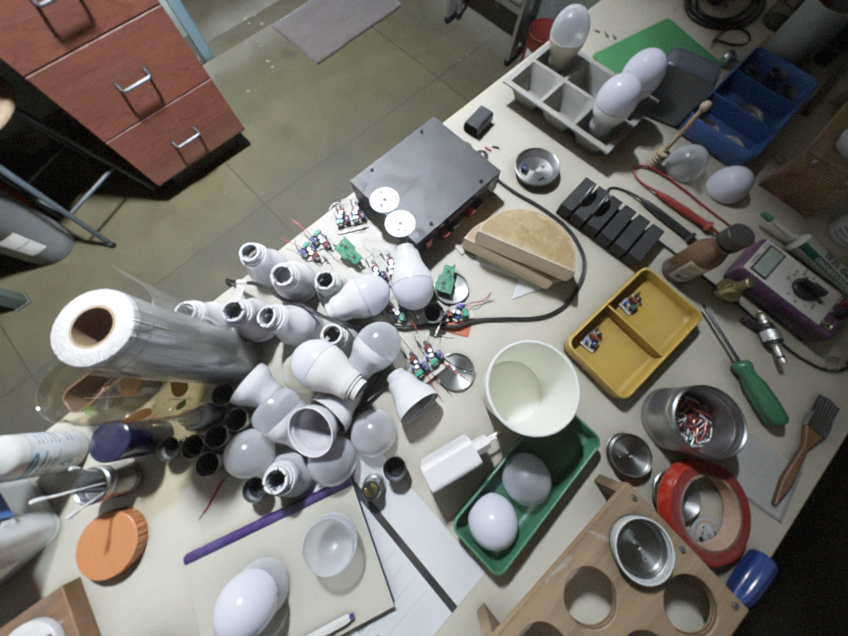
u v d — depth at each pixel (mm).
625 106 442
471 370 430
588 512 384
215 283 1276
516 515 365
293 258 476
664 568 308
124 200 1381
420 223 439
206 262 1301
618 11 628
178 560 369
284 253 479
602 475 389
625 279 469
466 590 362
